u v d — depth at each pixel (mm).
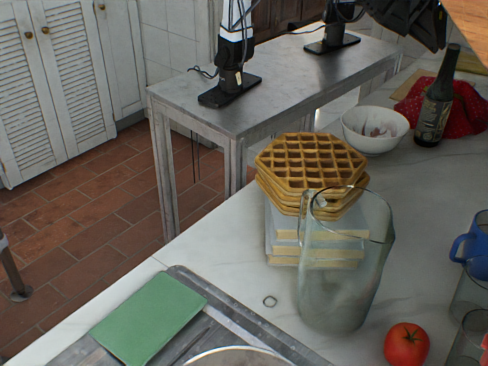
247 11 1031
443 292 756
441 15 978
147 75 2796
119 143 2769
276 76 1309
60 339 677
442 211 915
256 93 1225
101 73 2529
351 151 824
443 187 975
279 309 723
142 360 639
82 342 669
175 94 1212
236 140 1068
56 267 1995
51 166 2519
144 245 2105
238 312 715
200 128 1147
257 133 1119
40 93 2298
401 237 855
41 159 2456
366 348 673
